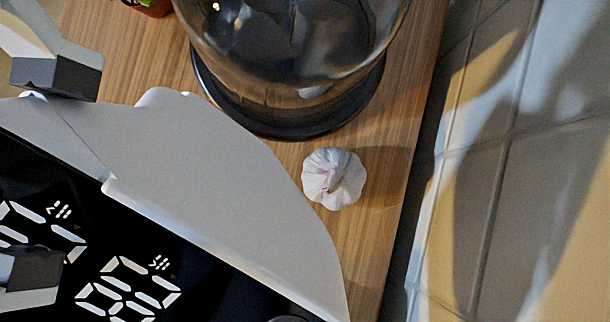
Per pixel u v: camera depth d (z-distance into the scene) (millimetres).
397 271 444
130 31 406
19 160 139
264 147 233
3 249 143
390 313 435
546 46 268
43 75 140
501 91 312
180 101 204
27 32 133
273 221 192
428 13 421
